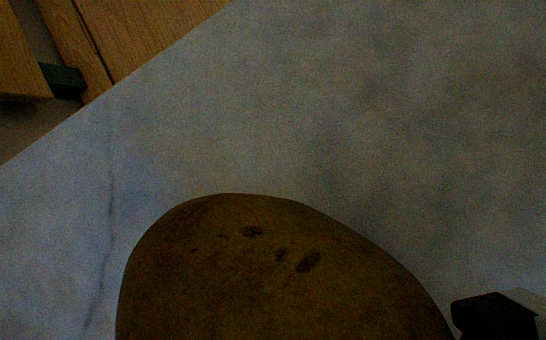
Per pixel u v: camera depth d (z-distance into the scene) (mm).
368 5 114
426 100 112
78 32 716
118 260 151
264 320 68
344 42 117
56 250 160
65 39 726
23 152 161
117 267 152
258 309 69
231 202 88
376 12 113
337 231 87
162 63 137
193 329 68
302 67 122
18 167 162
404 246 118
